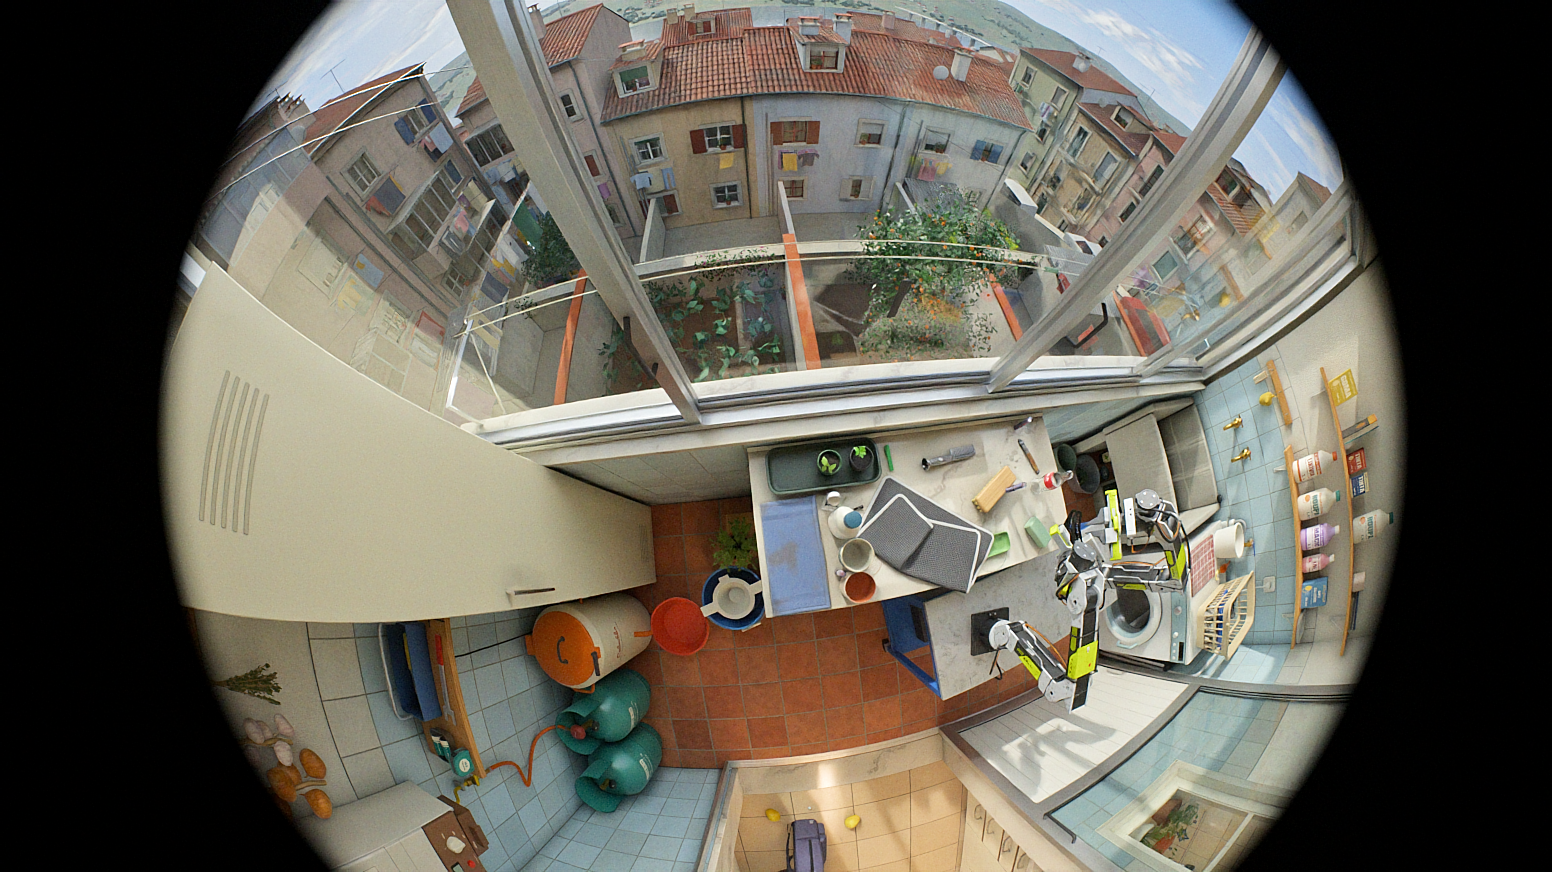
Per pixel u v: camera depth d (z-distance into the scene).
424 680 0.425
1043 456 0.973
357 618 0.212
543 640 0.996
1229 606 0.547
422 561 0.389
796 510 0.919
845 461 0.966
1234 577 0.719
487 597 0.541
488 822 0.385
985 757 1.003
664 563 1.688
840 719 1.438
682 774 1.260
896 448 0.982
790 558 0.883
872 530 0.906
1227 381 0.832
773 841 1.155
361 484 0.282
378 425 0.328
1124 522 0.598
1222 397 0.880
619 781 0.944
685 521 1.755
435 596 0.398
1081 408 1.048
